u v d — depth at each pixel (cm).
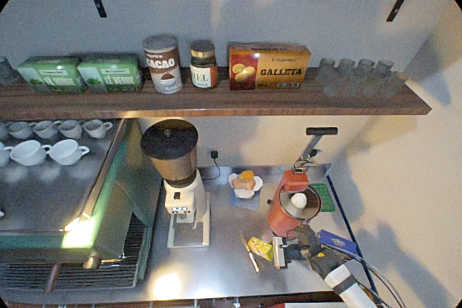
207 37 61.3
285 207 84.9
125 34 59.4
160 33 59.7
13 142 70.0
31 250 50.5
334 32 61.8
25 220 52.7
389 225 81.1
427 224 65.8
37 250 50.7
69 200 56.7
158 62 50.4
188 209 78.0
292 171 88.8
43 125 70.5
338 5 56.1
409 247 72.4
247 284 87.1
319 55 67.4
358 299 53.1
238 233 100.9
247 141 100.1
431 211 64.4
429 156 64.8
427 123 65.1
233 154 107.8
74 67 53.1
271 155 110.1
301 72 56.6
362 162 96.1
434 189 63.4
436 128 62.4
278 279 88.6
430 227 64.8
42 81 53.8
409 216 72.3
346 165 108.6
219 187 117.4
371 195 90.7
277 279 88.6
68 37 59.1
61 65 51.6
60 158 58.7
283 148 105.8
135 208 77.5
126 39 60.5
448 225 59.4
